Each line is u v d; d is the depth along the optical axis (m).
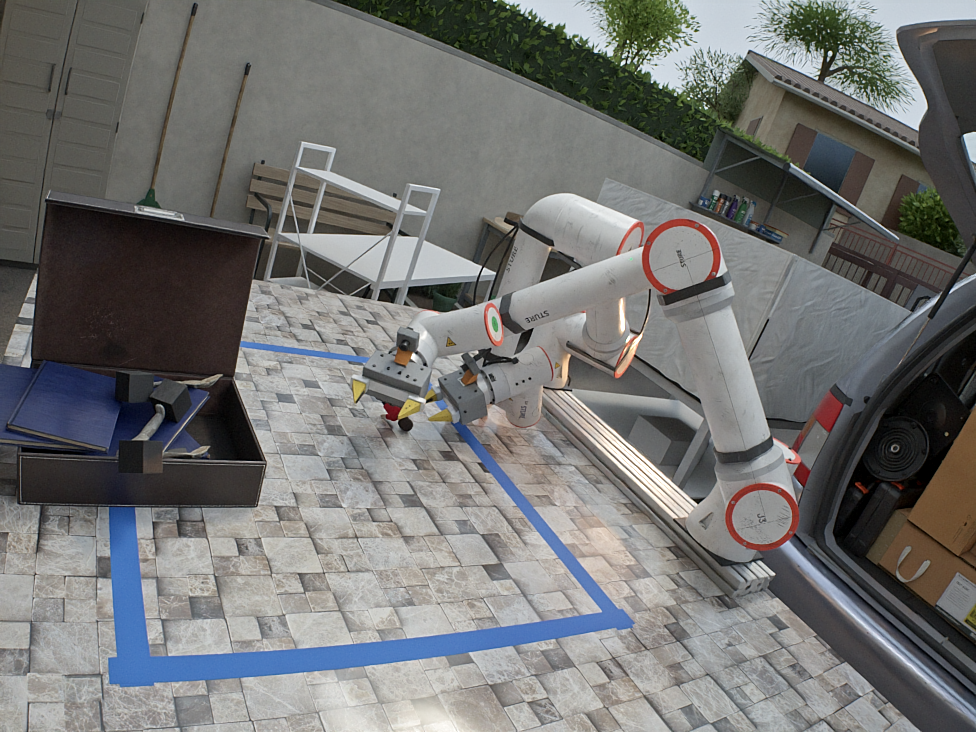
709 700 0.823
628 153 5.407
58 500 0.724
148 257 0.897
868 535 2.023
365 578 0.835
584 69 5.339
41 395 0.759
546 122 4.892
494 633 0.821
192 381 0.939
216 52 3.565
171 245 0.909
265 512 0.883
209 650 0.634
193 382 0.930
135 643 0.601
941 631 1.735
